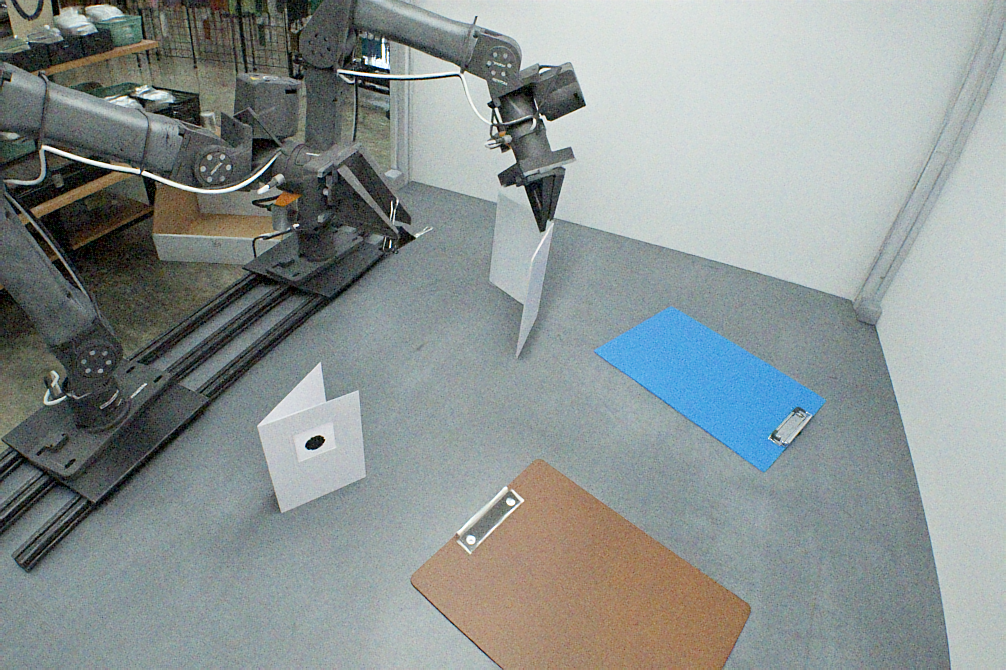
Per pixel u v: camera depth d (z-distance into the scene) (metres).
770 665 0.519
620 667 0.508
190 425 0.693
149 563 0.540
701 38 0.964
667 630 0.541
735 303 1.059
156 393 0.686
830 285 1.119
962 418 0.668
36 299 0.506
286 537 0.587
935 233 0.891
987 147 0.768
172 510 0.594
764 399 0.839
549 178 0.795
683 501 0.677
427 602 0.547
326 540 0.590
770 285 1.130
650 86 1.045
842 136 0.960
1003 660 0.431
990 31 0.741
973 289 0.726
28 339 1.965
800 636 0.545
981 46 0.763
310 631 0.510
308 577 0.554
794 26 0.895
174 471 0.635
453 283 1.017
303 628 0.512
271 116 0.594
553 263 1.112
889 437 0.799
